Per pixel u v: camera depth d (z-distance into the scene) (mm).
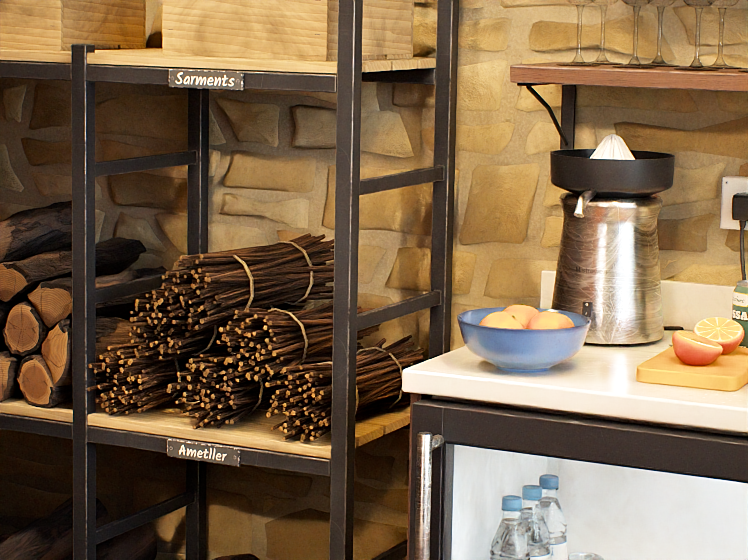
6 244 3453
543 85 3316
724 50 3174
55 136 3797
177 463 3755
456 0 3329
